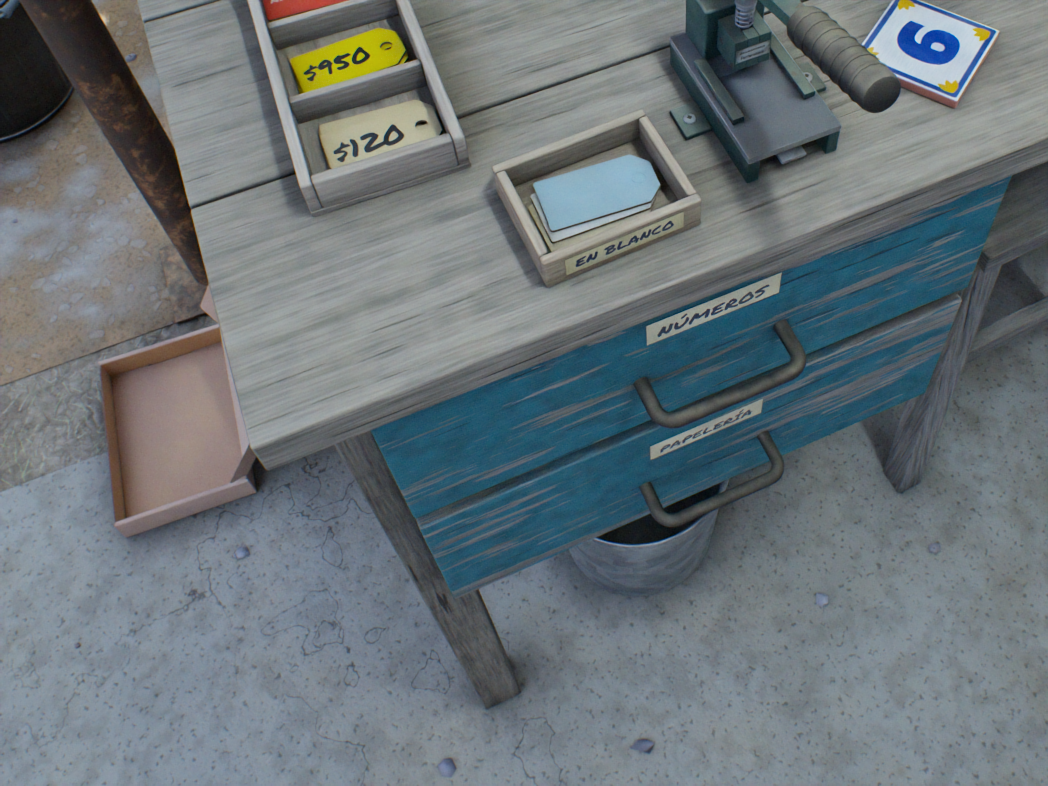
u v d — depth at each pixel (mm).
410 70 695
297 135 657
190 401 1440
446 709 1213
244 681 1235
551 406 701
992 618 1258
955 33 724
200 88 720
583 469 794
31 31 1608
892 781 1162
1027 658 1231
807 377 839
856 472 1364
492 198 662
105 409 1402
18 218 1623
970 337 1162
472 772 1176
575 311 615
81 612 1284
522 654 1246
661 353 709
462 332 608
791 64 683
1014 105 697
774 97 673
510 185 637
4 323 1517
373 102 703
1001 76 711
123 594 1295
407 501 717
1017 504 1336
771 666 1232
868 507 1337
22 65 1619
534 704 1214
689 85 701
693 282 632
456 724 1204
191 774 1181
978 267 1075
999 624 1254
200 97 716
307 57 720
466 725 1203
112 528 1342
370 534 1331
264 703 1221
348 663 1244
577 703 1214
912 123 690
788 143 652
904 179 664
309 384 592
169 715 1216
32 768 1187
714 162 675
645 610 1271
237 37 747
